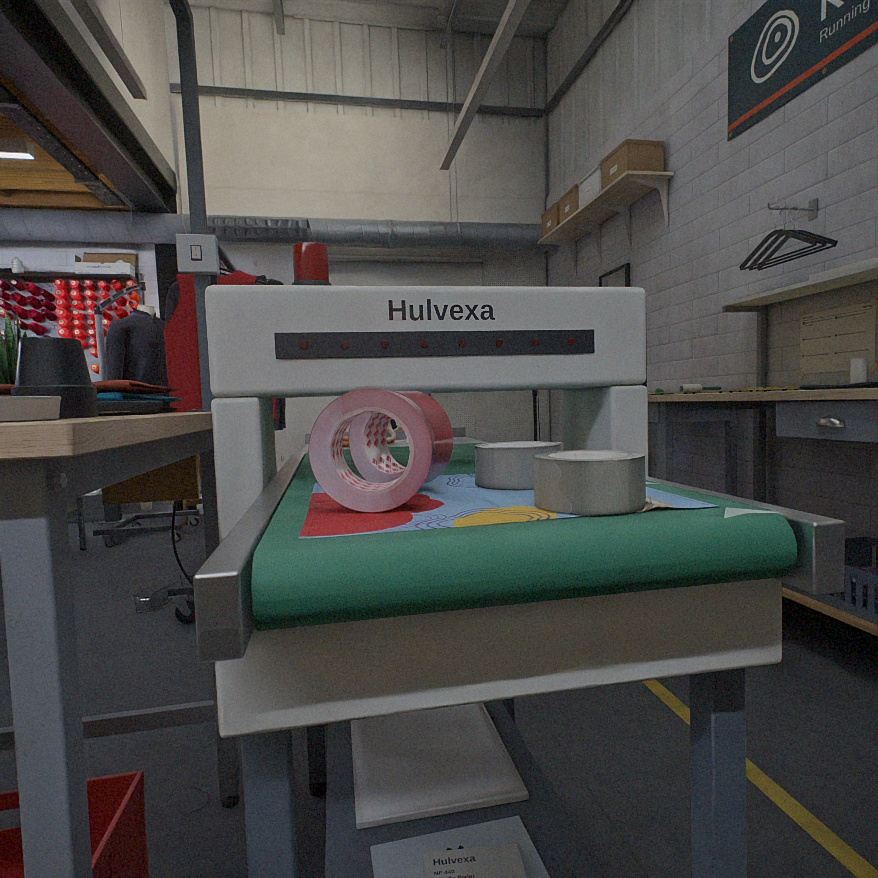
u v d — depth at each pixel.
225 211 4.880
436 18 5.029
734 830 0.613
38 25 2.699
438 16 5.004
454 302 0.825
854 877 1.092
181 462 1.322
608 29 4.169
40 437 0.474
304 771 1.449
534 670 0.516
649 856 1.151
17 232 4.334
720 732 0.603
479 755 1.137
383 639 0.488
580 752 1.488
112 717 1.280
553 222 4.551
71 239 4.449
